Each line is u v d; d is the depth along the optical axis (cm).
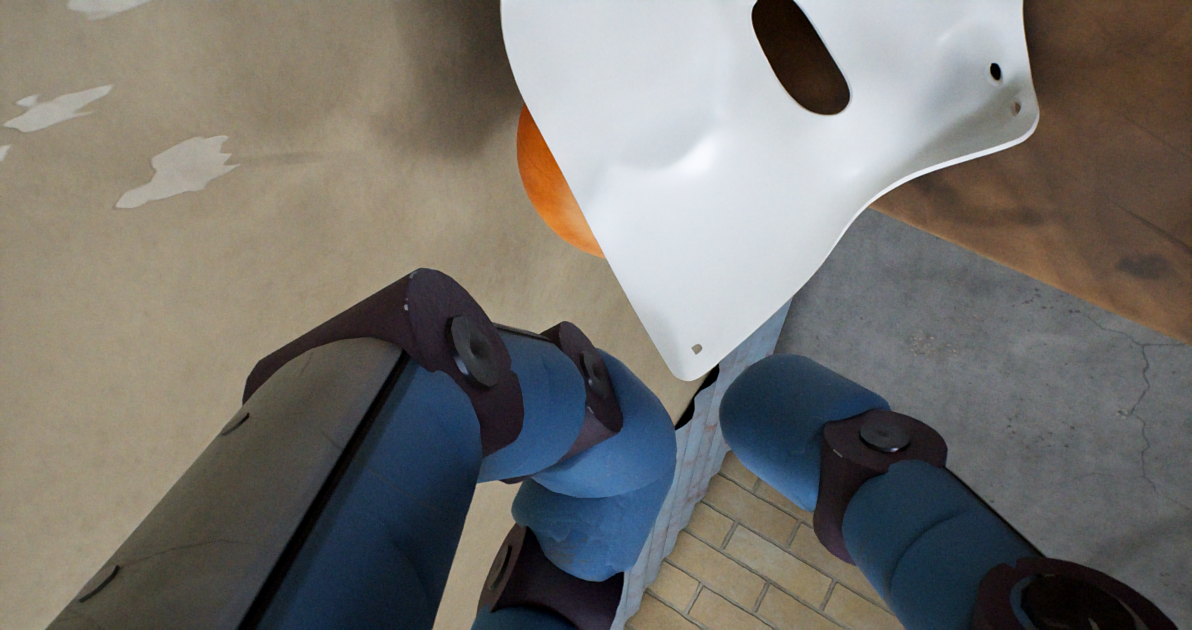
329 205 27.3
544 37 20.5
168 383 24.7
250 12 21.1
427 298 6.8
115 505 25.1
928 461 10.5
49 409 21.4
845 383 12.0
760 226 25.0
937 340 147.3
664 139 24.4
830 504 11.0
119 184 20.1
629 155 24.5
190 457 27.1
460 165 33.2
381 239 30.8
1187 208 23.6
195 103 21.0
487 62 31.6
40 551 23.4
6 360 19.7
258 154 23.6
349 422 5.2
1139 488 145.6
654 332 25.3
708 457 163.9
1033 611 7.9
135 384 23.6
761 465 12.2
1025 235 27.3
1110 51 21.7
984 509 9.6
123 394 23.3
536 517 11.3
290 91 23.6
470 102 31.8
